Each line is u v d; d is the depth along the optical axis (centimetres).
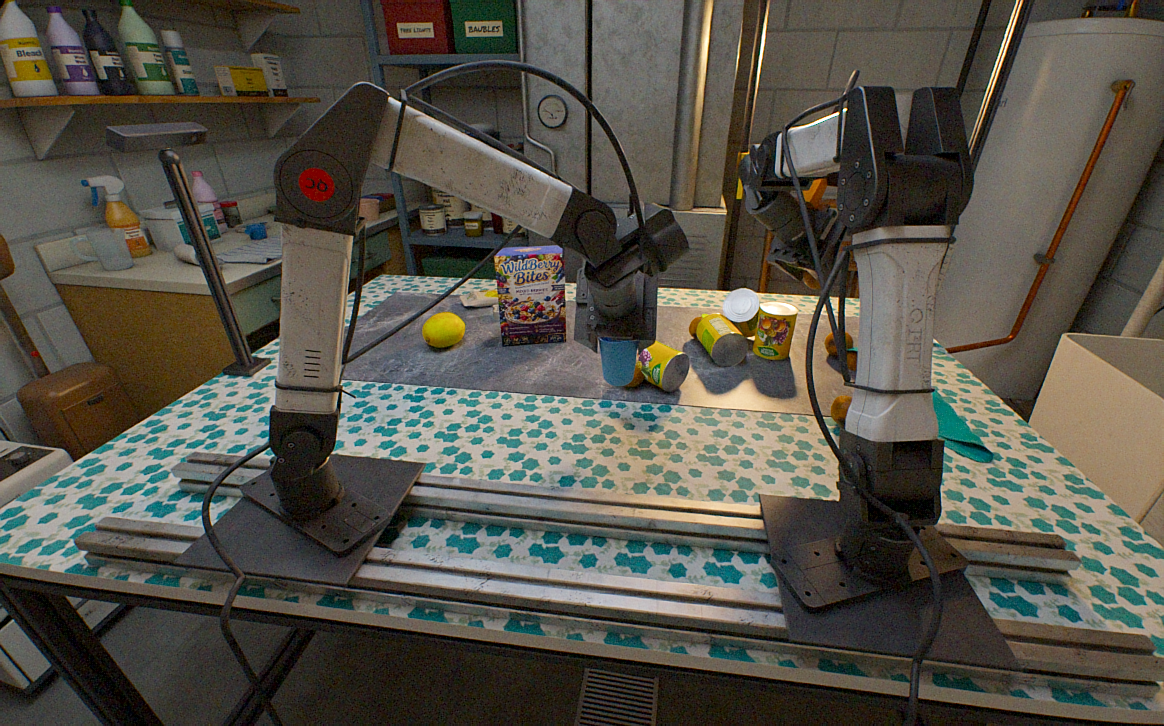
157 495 68.0
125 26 148.9
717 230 163.3
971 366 191.1
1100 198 156.3
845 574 50.6
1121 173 152.7
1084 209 158.2
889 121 43.4
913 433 45.9
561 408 87.8
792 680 48.9
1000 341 176.3
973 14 181.3
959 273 185.6
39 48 127.6
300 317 47.5
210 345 150.4
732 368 100.8
